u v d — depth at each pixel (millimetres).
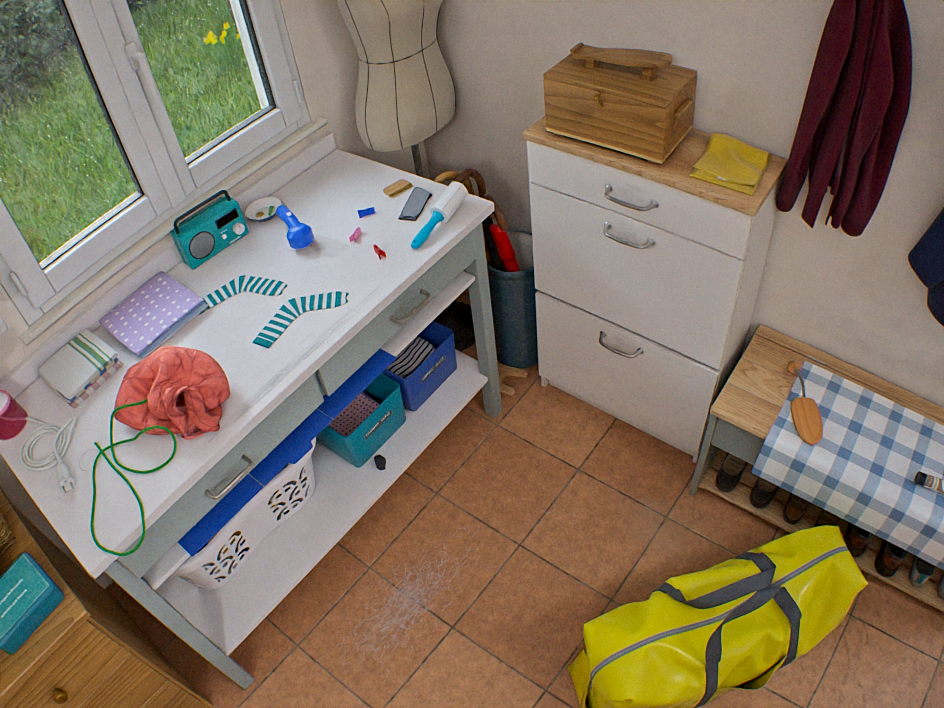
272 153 1907
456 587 2022
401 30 1753
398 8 1682
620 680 1459
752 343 1897
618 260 1829
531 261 2413
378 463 2068
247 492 1549
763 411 1736
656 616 1557
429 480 2294
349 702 1811
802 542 1616
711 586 1627
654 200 1617
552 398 2457
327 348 1520
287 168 1983
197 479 1348
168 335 1593
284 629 1986
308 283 1678
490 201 1809
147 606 1404
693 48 1549
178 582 1890
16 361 1539
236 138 1799
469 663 1854
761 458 1722
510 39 1899
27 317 1523
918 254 1369
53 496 1330
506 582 2012
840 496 1598
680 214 1591
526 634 1892
